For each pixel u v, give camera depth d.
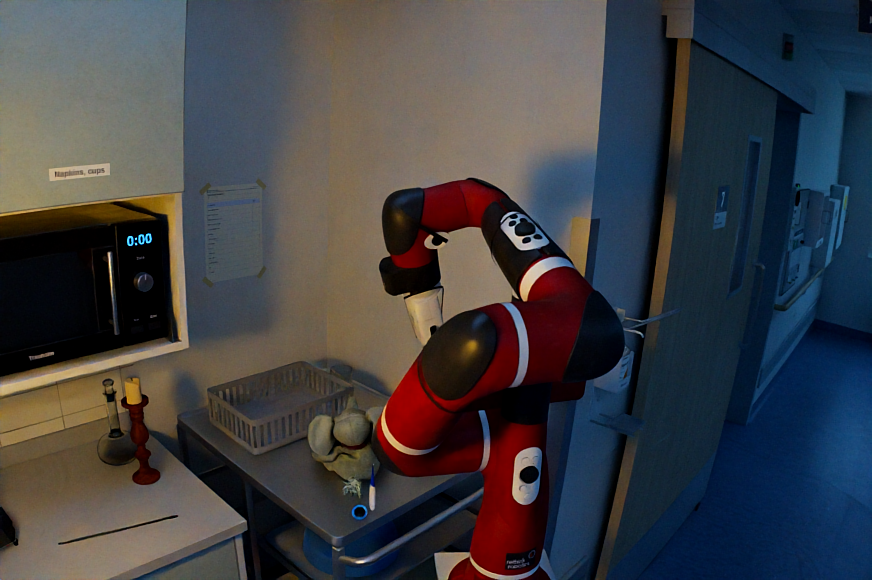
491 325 0.704
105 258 1.204
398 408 0.882
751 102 2.153
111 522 1.323
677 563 2.576
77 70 1.042
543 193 1.568
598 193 1.493
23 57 0.954
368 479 1.550
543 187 1.564
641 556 2.405
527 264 0.871
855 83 4.590
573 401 1.656
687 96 1.620
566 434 1.676
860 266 5.727
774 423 3.946
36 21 0.951
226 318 1.954
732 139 2.030
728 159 2.032
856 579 2.339
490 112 1.627
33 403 1.514
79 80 1.051
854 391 4.490
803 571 2.444
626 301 1.774
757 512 2.935
